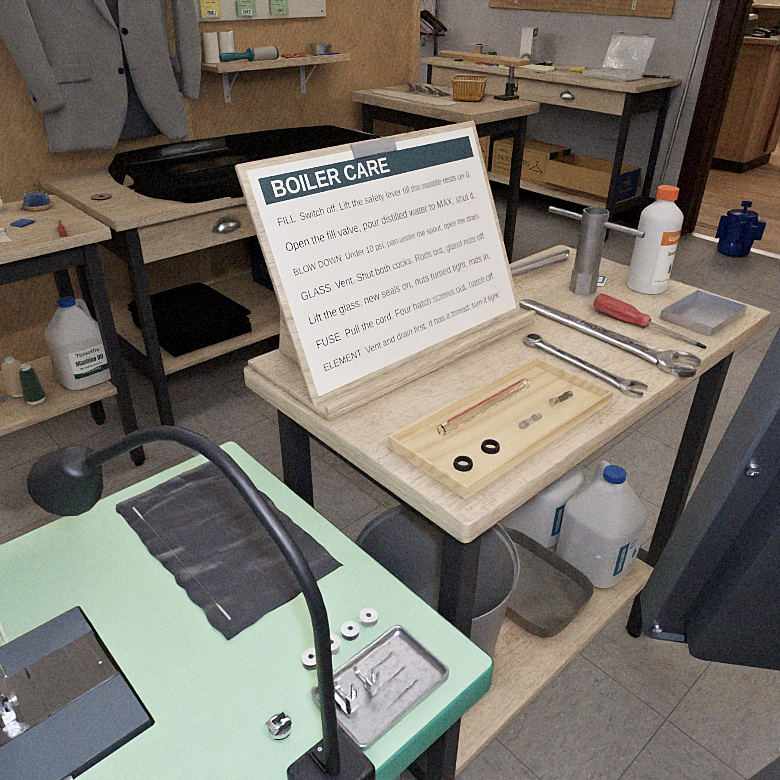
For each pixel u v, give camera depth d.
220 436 2.303
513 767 1.362
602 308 1.159
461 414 0.870
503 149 4.390
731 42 3.538
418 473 0.799
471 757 1.143
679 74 3.770
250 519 0.870
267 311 2.585
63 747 0.615
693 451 1.323
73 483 0.543
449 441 0.847
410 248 1.002
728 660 0.360
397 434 0.838
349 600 0.764
